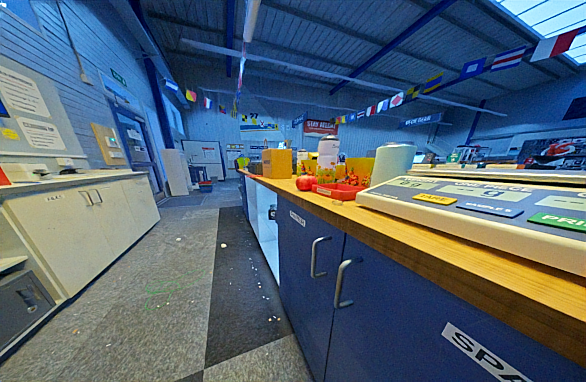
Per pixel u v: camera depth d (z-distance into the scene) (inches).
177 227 77.58
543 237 4.67
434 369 6.96
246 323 31.06
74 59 66.86
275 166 31.67
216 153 246.67
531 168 167.77
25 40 49.73
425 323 7.06
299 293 22.04
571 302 3.73
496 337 5.09
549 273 4.71
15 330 25.31
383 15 174.08
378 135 410.09
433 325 6.76
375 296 9.51
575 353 3.44
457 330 6.00
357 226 8.94
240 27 184.57
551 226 4.88
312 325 19.20
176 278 43.20
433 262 5.70
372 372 10.60
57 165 53.23
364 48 219.94
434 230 7.73
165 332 29.41
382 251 7.63
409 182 10.76
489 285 4.49
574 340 3.43
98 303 35.49
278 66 254.14
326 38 202.22
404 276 7.67
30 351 26.44
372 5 163.32
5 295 24.78
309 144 349.64
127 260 51.21
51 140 52.40
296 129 328.61
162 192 138.11
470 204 6.74
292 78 285.09
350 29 189.26
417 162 75.90
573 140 204.42
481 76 295.39
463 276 4.99
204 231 73.02
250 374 23.55
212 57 229.32
